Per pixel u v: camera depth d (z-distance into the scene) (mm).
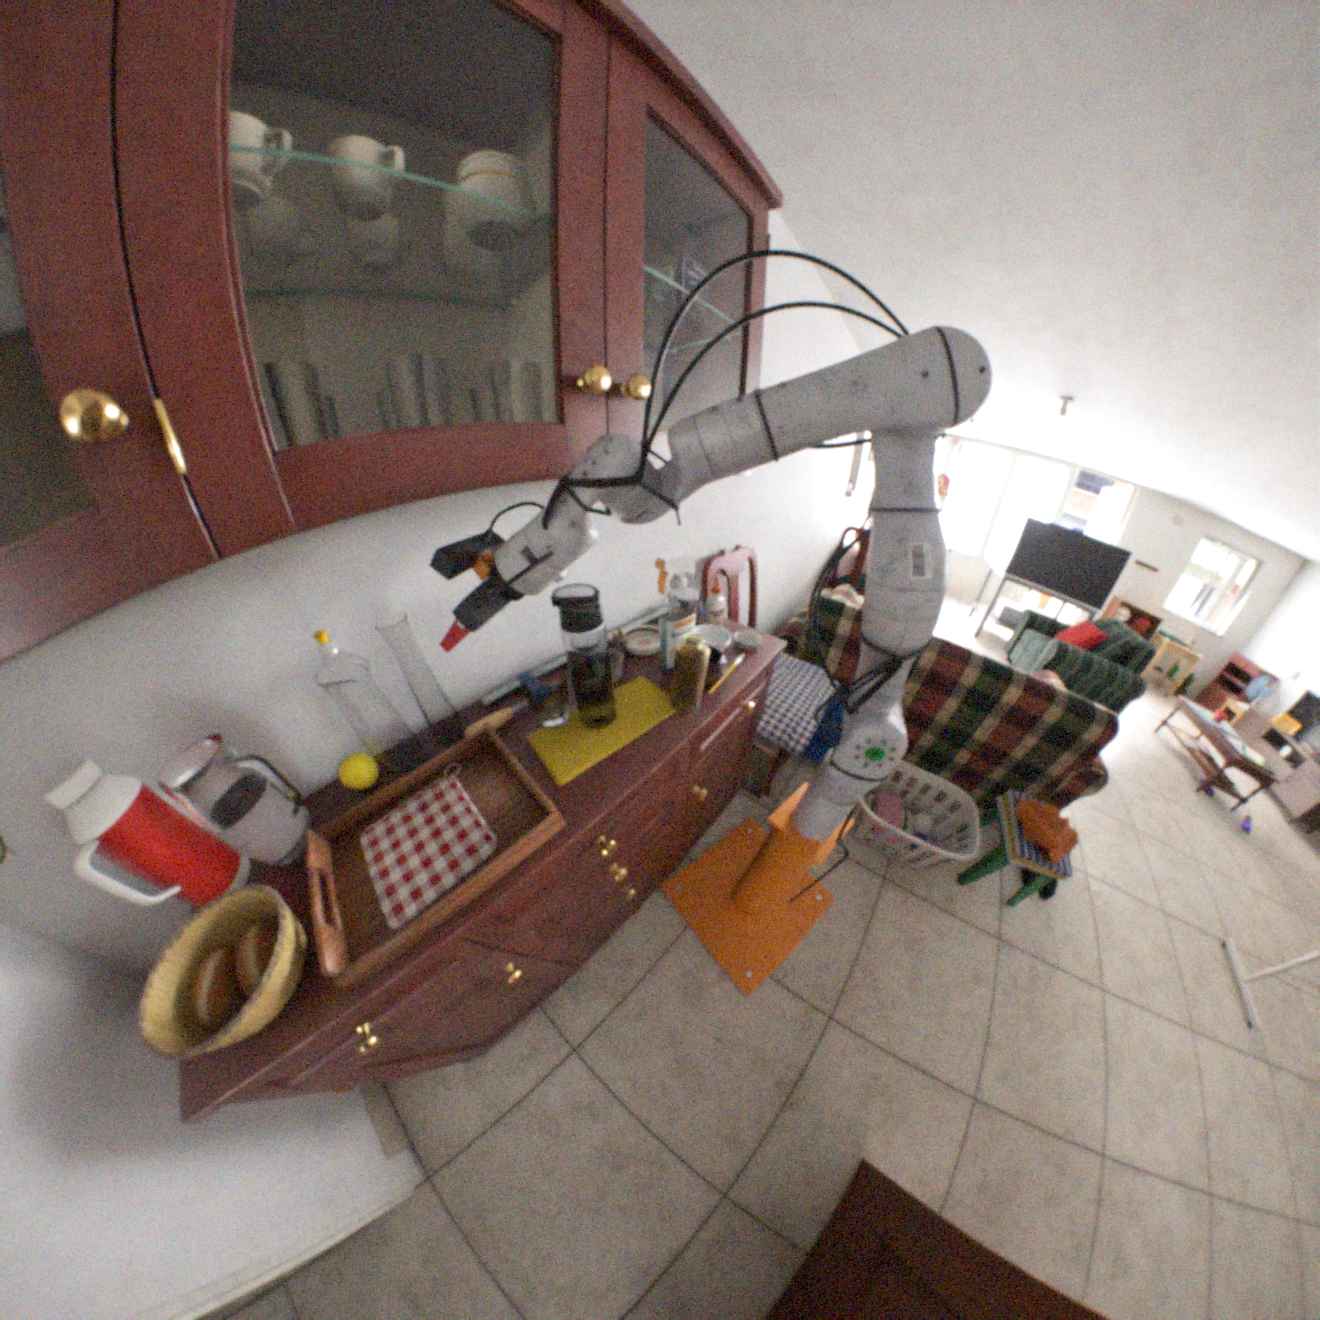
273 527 126
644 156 141
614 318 249
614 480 247
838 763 401
